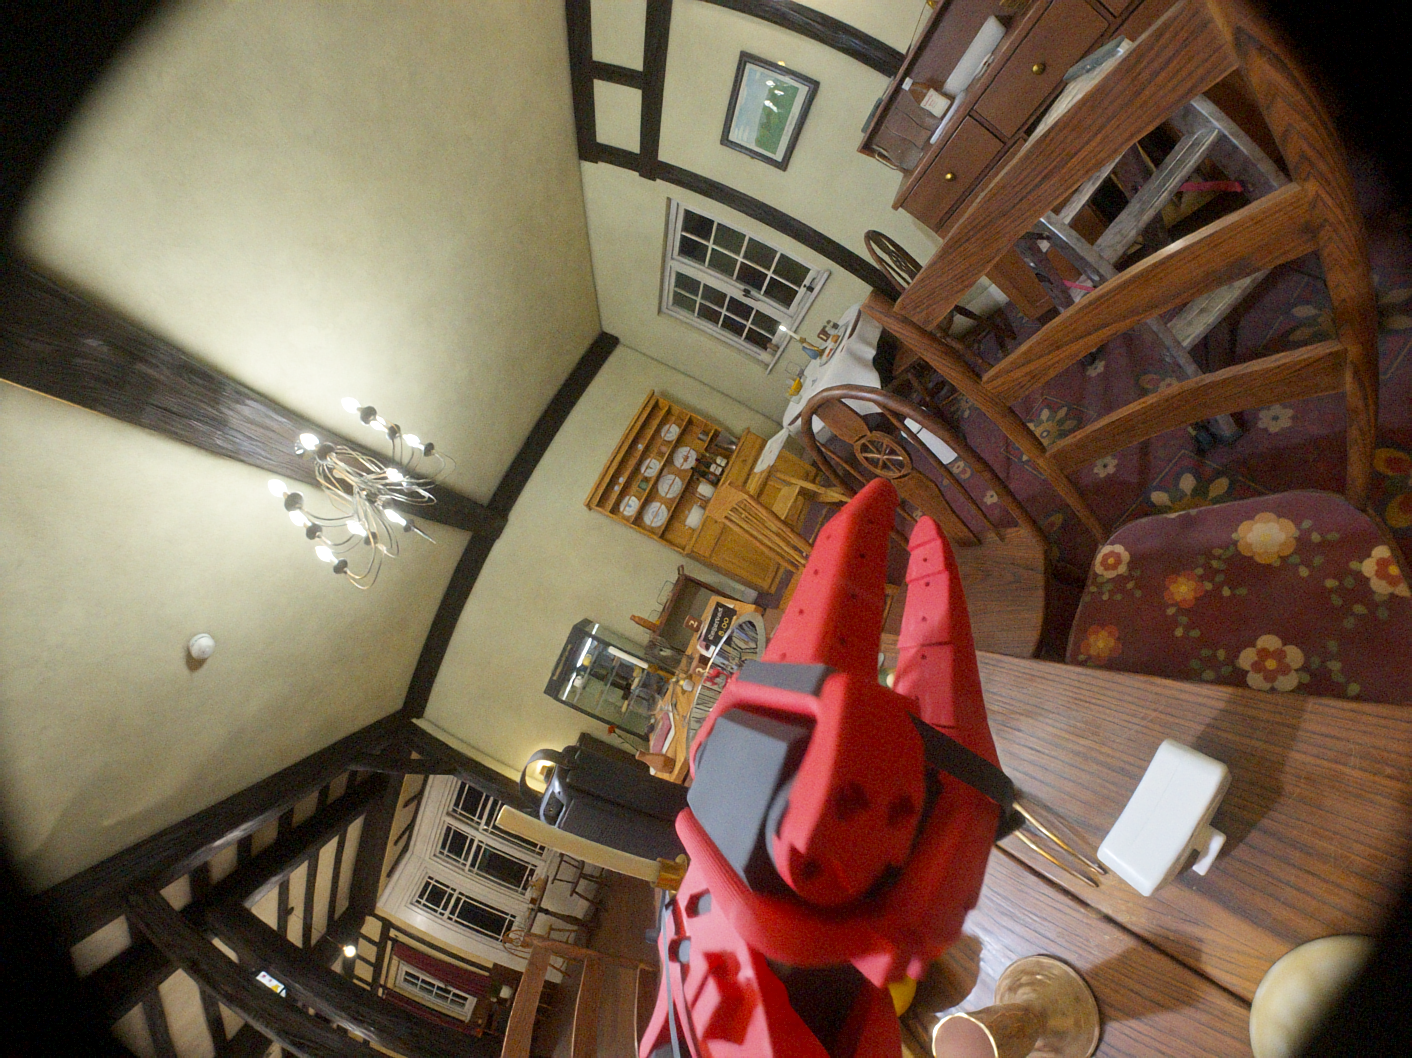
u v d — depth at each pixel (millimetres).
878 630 61
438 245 1087
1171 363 360
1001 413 328
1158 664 225
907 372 1388
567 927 2951
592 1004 405
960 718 59
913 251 1368
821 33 586
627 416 3337
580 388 3185
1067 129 92
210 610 655
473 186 1024
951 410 1560
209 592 644
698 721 597
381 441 1403
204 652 612
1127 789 103
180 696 515
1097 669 156
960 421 1454
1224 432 313
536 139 1101
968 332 1611
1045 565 447
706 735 70
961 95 485
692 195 1561
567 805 425
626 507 3187
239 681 818
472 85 635
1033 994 69
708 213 1708
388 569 1844
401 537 1877
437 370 1565
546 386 2891
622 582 3159
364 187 613
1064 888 103
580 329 2878
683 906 61
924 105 603
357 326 949
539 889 2553
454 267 1257
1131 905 66
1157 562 263
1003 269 905
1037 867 124
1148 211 244
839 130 956
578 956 512
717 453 3441
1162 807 62
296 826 1280
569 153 1351
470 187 1014
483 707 2745
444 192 921
